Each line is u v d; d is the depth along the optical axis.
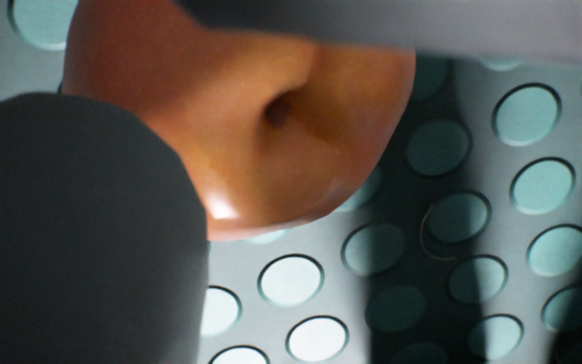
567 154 0.328
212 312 0.340
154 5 0.210
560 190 0.336
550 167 0.330
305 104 0.224
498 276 0.352
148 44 0.209
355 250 0.335
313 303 0.345
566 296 0.363
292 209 0.228
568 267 0.355
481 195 0.331
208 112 0.208
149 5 0.210
